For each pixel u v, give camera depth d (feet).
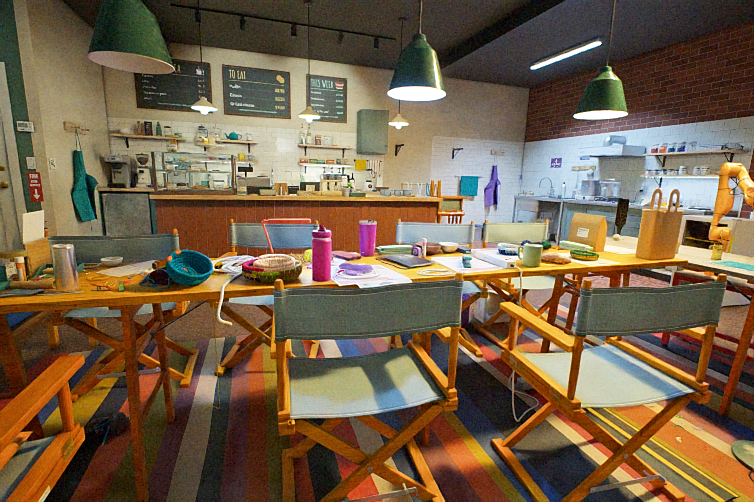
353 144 20.839
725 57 13.811
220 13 13.837
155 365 6.356
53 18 12.477
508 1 12.421
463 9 13.120
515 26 13.313
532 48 16.714
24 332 5.441
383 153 20.566
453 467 4.806
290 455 4.782
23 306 3.366
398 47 17.143
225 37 16.440
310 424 3.650
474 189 23.598
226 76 18.122
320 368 4.466
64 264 3.609
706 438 5.465
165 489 4.327
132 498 4.187
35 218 4.319
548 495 4.403
